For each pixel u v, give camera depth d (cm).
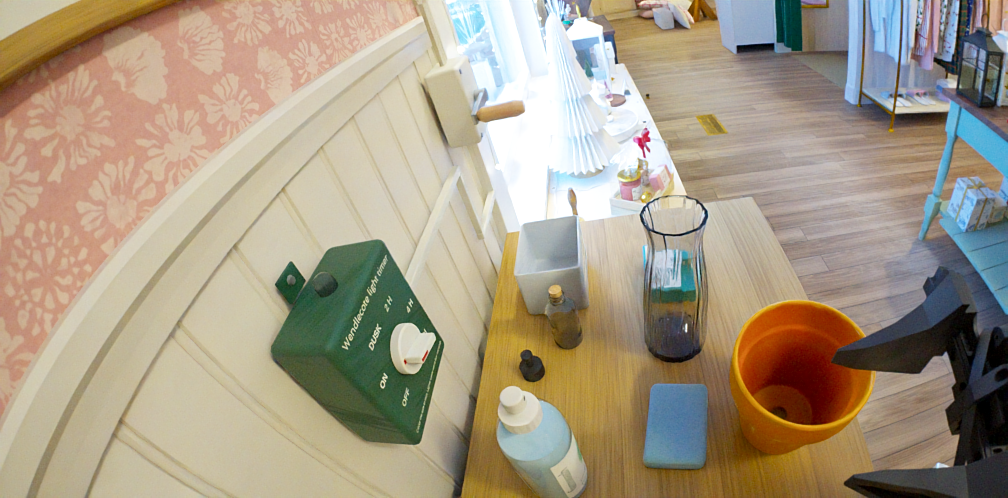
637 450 40.8
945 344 13.7
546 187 134.4
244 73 23.9
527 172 144.6
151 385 14.7
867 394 25.2
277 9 27.0
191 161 19.5
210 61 20.7
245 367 21.5
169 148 17.9
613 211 119.3
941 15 148.3
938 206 125.1
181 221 17.0
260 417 21.9
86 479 8.9
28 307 8.7
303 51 30.6
